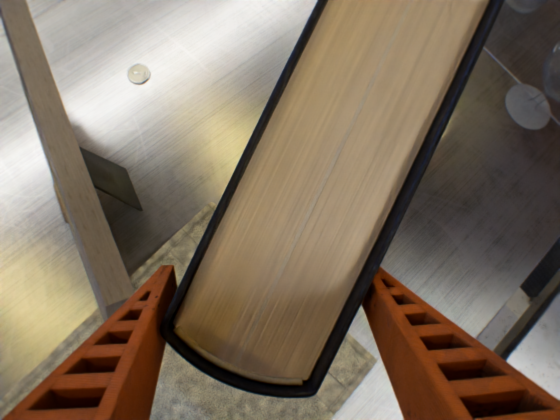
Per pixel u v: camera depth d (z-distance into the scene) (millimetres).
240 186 93
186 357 90
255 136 88
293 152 94
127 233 370
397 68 96
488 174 438
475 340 77
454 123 449
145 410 77
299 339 97
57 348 334
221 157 400
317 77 94
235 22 442
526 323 523
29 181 369
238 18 444
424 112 97
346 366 363
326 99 94
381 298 93
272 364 97
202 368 90
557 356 498
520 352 493
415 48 96
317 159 95
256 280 95
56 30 410
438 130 93
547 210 438
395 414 362
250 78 427
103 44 414
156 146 394
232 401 343
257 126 88
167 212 380
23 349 333
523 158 450
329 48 94
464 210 423
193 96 413
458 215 421
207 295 94
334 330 98
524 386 64
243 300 95
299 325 97
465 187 430
